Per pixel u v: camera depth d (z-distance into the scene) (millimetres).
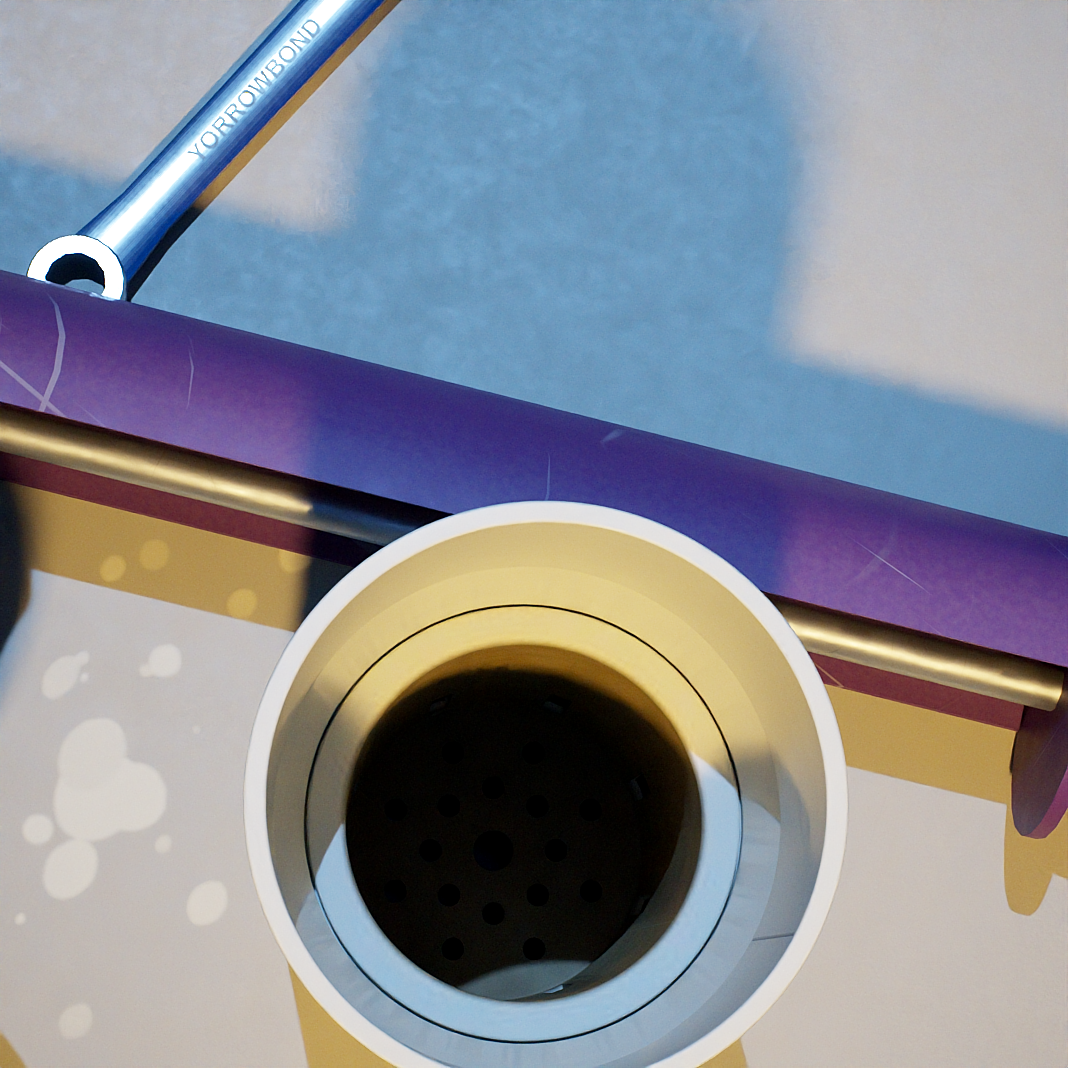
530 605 478
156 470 567
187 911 589
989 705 603
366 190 612
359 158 613
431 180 614
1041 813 565
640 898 559
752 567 549
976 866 600
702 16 622
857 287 616
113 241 601
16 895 587
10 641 594
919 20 625
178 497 597
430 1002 465
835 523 557
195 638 597
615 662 475
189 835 591
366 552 598
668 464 559
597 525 424
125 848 590
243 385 551
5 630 595
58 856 589
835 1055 593
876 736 603
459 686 526
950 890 599
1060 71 626
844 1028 594
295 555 600
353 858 561
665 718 476
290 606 599
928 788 602
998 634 551
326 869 467
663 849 526
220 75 614
